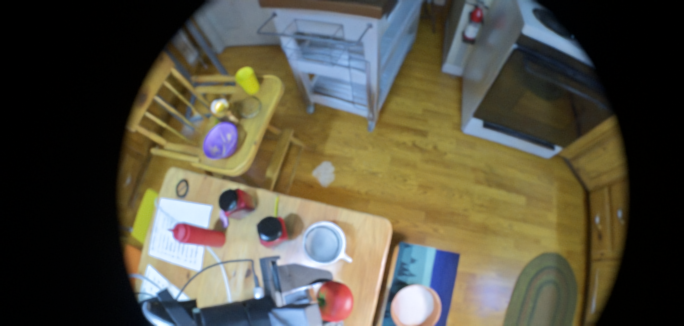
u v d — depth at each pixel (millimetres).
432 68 1721
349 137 1530
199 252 590
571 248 1309
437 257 881
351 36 844
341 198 1414
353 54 1128
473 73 1364
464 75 1613
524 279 1256
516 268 1285
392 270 870
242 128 706
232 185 650
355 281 577
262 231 504
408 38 1588
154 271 566
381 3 669
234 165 667
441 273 863
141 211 729
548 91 891
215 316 176
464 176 1455
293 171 1327
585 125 980
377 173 1458
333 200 1410
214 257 588
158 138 674
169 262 577
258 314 205
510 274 1276
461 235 1349
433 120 1571
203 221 617
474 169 1469
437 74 1702
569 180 1454
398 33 1162
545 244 1323
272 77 758
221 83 1714
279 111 1600
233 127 649
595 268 1108
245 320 192
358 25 777
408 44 1542
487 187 1434
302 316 178
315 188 1432
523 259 1300
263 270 251
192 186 650
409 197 1416
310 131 1546
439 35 1859
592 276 1115
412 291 838
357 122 1563
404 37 1591
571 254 1296
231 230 611
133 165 1281
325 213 627
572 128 1050
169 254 584
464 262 1304
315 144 1517
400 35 1180
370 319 551
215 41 1715
